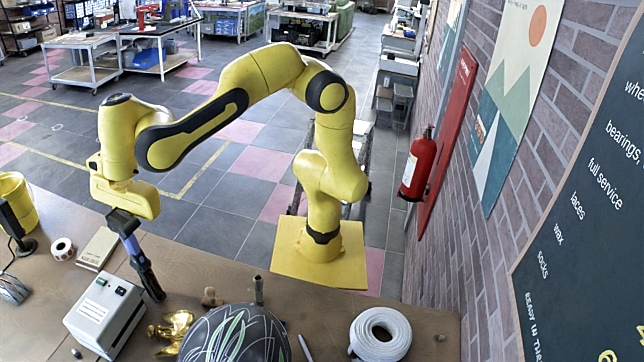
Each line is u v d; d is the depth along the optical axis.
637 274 0.304
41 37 6.328
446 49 2.312
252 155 3.343
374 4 12.706
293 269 1.165
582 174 0.471
